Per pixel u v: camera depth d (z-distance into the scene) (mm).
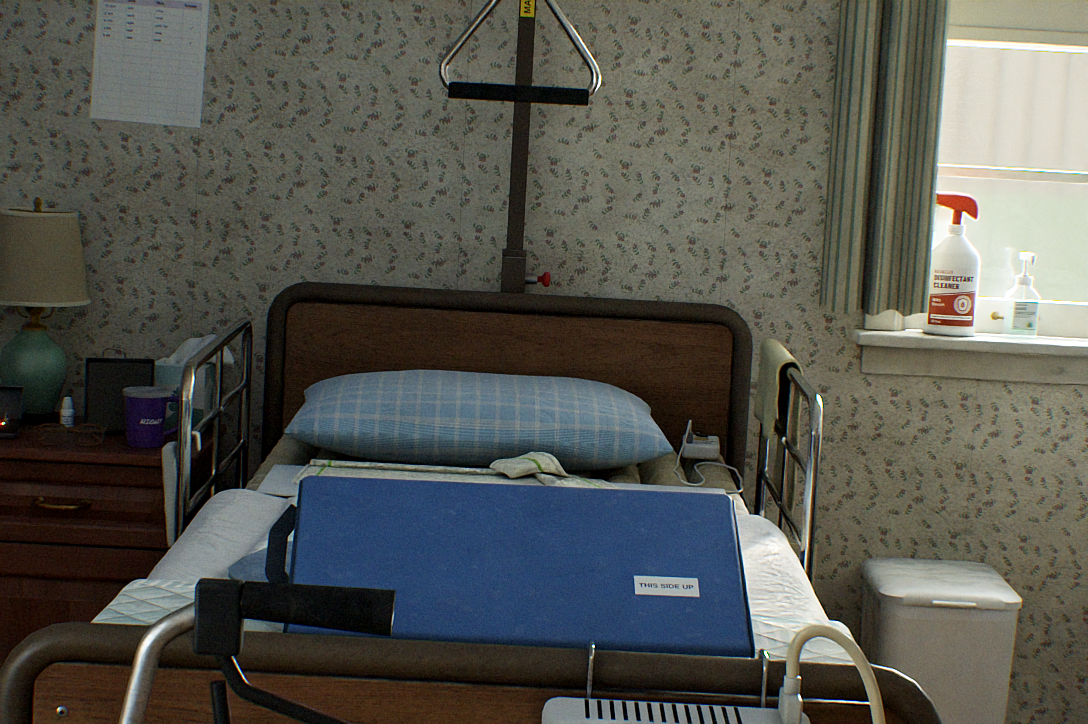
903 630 4134
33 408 4258
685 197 4366
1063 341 4376
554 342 4279
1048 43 4326
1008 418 4421
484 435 3783
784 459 3857
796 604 2893
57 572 4045
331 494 2509
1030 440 4426
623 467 3932
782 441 3882
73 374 4410
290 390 4291
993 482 4437
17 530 4035
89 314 4395
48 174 4361
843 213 4281
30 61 4333
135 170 4359
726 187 4363
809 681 2173
